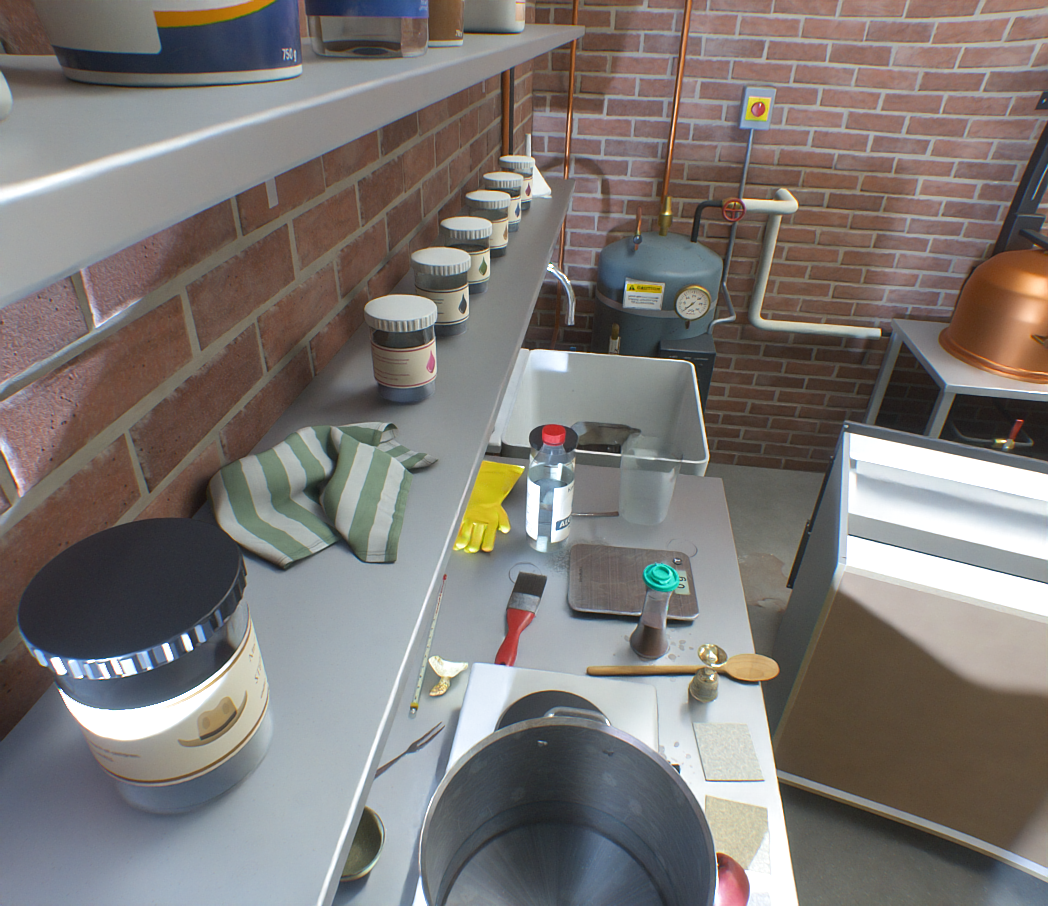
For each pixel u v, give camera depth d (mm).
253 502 571
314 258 775
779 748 1709
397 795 899
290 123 227
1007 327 2152
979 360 2245
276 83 286
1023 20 2145
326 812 372
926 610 1363
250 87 272
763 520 2800
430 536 568
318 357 805
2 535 392
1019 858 1579
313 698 434
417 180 1139
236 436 640
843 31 2209
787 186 2487
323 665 455
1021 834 1550
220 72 273
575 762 706
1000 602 1277
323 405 748
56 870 344
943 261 2544
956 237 2494
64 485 435
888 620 1408
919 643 1406
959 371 2218
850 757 1633
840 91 2300
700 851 595
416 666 1075
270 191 656
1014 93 2240
